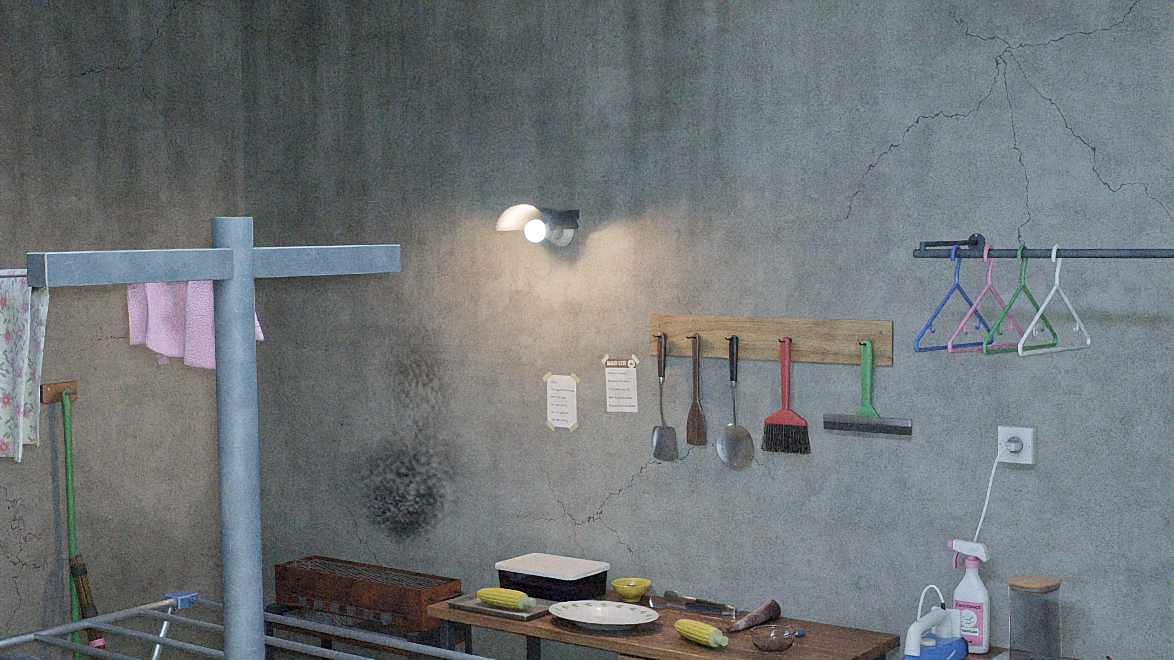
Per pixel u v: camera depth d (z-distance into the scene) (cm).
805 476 397.9
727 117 405.5
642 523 429.8
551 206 442.3
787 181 395.9
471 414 465.3
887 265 380.6
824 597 396.6
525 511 454.9
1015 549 365.0
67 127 465.0
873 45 379.2
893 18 375.6
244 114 518.4
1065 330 354.6
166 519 498.7
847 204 386.1
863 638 381.5
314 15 495.6
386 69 478.0
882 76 378.3
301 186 503.8
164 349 223.6
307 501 511.1
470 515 468.0
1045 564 360.7
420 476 479.5
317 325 503.1
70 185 466.5
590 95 431.7
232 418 181.4
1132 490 347.4
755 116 400.4
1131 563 348.5
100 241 475.7
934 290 373.5
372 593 455.5
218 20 509.6
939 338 373.5
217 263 178.4
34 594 460.5
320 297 501.5
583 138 434.1
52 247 462.2
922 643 345.2
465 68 458.7
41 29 456.8
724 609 406.8
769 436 400.5
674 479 422.4
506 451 457.9
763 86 398.5
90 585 476.2
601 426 436.3
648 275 423.6
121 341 483.0
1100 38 345.7
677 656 371.8
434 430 474.8
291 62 503.3
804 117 391.9
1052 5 351.8
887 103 377.9
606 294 432.5
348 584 461.4
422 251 473.4
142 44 485.8
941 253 338.8
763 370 403.6
